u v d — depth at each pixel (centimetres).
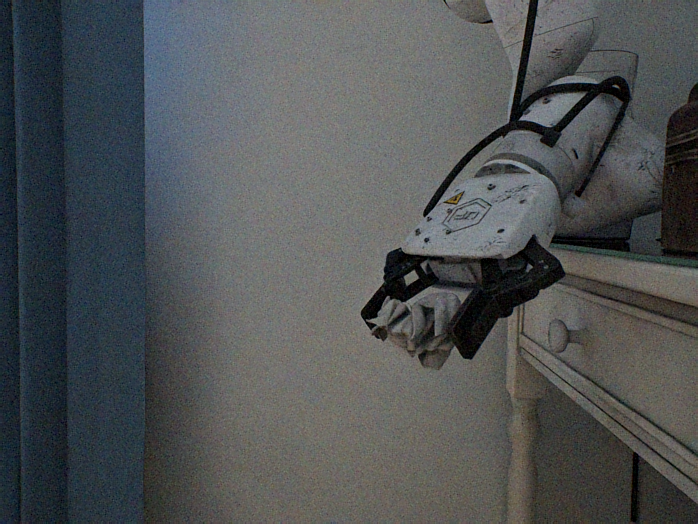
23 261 68.2
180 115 84.3
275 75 83.7
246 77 83.8
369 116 83.9
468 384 86.5
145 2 83.3
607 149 50.5
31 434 70.3
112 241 72.4
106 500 74.8
